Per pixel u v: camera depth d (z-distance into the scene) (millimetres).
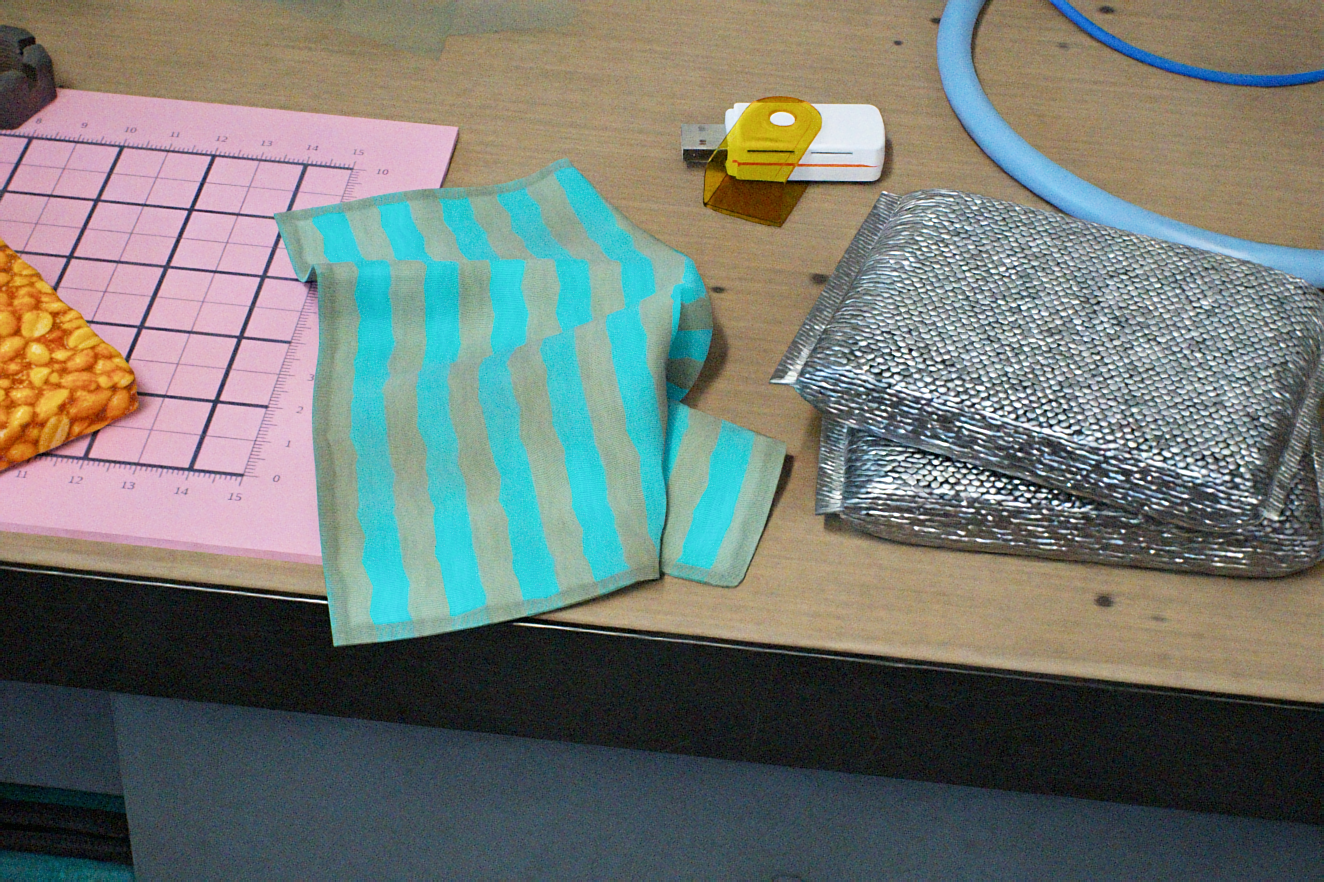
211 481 642
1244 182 756
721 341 694
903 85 787
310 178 736
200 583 622
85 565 625
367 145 749
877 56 798
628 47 797
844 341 632
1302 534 621
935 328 634
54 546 627
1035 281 649
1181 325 638
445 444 650
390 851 700
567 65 788
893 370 624
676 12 812
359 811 692
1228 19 821
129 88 770
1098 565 636
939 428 623
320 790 688
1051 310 641
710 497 642
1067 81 792
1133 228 726
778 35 805
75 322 662
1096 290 647
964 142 766
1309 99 790
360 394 664
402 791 685
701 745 635
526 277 681
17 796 975
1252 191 753
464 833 692
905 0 822
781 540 638
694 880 694
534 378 647
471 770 677
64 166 736
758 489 642
